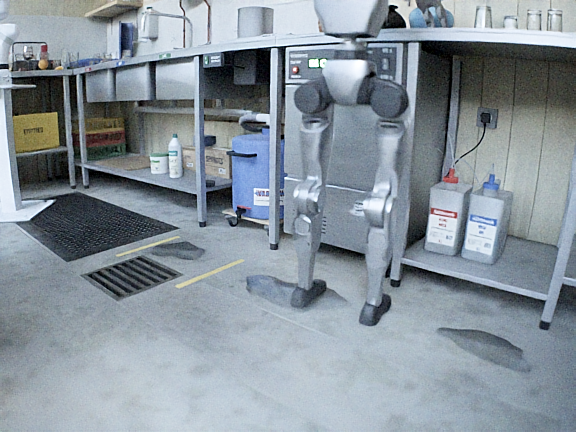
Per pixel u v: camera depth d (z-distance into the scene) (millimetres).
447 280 1507
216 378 950
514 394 867
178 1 2653
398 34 1213
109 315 1202
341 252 1778
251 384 935
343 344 1106
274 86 1584
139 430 761
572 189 1013
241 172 1895
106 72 2434
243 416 828
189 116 2827
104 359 985
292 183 1630
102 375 922
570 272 1107
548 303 1115
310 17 2056
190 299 1334
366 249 1171
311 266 1316
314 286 1353
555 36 931
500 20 1498
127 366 968
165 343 1081
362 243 1490
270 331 1165
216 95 2019
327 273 1565
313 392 912
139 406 832
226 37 2449
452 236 1406
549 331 1127
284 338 1132
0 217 2084
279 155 1678
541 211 1579
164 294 1359
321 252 1775
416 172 1505
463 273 1282
